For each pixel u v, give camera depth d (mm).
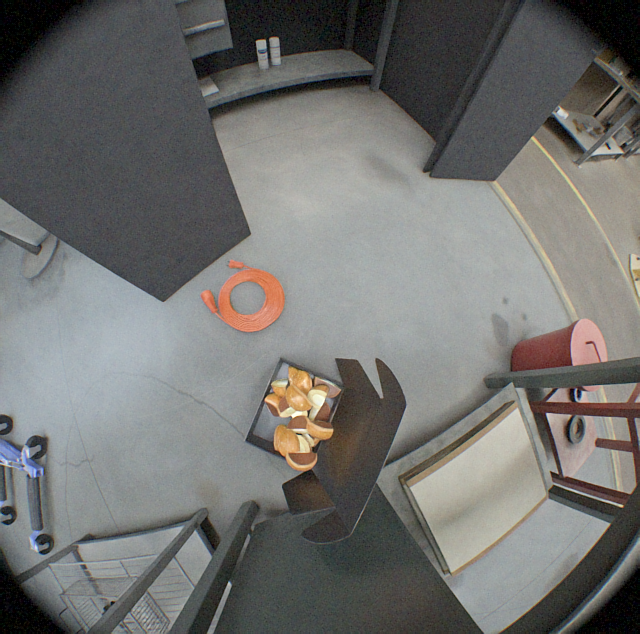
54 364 896
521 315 1050
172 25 244
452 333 1013
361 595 295
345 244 1087
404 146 1271
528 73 528
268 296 1001
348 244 1088
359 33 1191
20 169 245
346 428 690
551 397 801
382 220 1127
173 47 286
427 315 1027
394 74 1225
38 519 605
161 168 520
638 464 371
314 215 1118
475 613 673
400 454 892
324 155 1217
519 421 712
